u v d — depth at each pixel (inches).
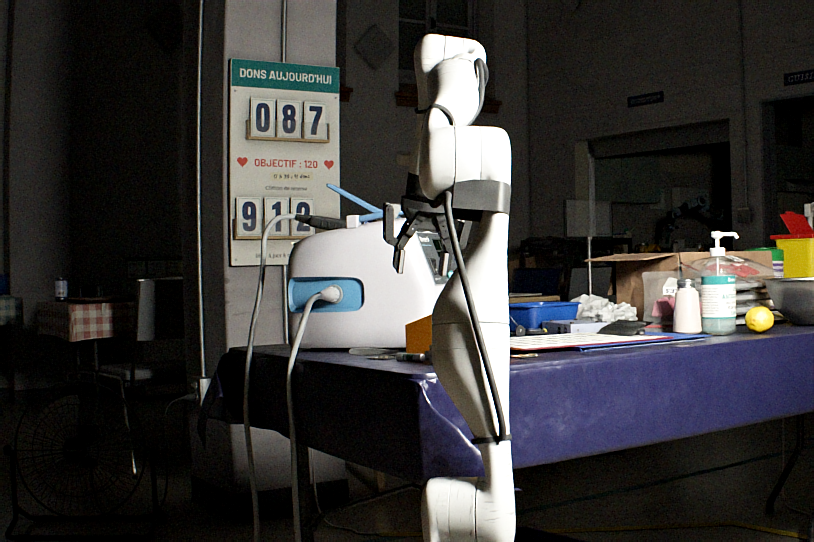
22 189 256.77
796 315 87.80
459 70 56.01
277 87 142.36
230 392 75.46
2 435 205.10
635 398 68.06
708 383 72.65
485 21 380.52
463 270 47.46
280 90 142.68
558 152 374.68
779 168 465.64
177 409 251.40
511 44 381.87
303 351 72.44
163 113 293.15
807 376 80.28
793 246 116.39
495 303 48.31
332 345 71.83
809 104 496.03
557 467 178.48
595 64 359.66
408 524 139.14
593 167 374.98
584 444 65.02
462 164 48.52
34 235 259.07
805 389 80.18
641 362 68.32
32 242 258.67
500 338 48.29
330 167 148.11
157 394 269.30
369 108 341.54
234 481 138.78
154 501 131.58
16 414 236.93
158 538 128.24
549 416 63.27
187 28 149.64
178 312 171.95
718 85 319.34
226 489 140.99
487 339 47.76
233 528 135.02
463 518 46.41
